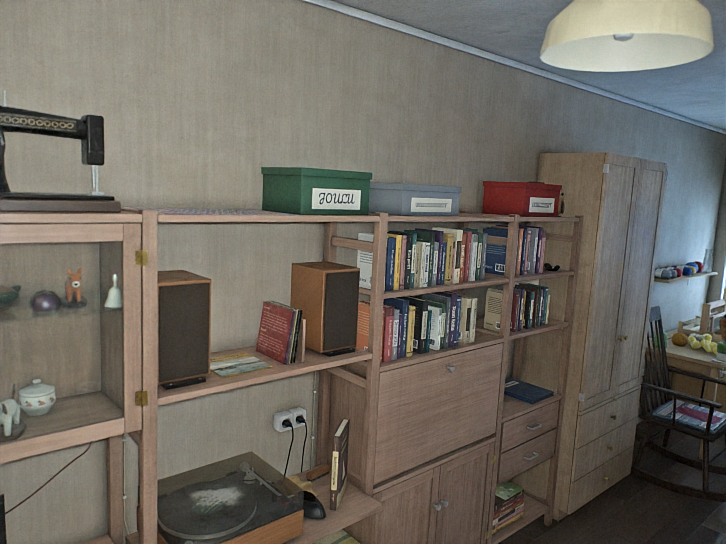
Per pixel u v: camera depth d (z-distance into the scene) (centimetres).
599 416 326.0
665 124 428.4
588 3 123.1
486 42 259.2
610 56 151.4
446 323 237.1
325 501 205.9
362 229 238.3
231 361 186.7
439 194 224.2
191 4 177.6
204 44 182.1
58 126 139.7
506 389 305.3
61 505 171.9
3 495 152.2
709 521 330.6
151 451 153.9
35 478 166.0
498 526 289.9
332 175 187.6
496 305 272.7
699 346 431.9
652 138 416.4
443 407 238.4
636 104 389.1
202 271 192.4
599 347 315.2
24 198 133.4
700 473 389.4
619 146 383.3
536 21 224.6
